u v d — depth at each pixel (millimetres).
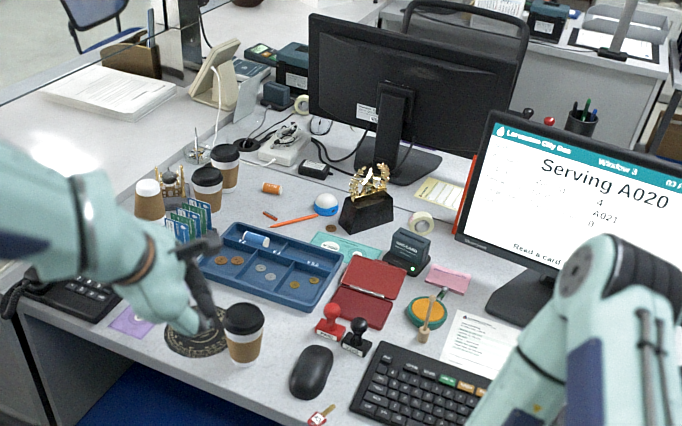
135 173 1388
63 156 1419
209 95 1720
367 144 1604
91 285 1059
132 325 1043
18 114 1560
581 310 558
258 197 1387
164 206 1250
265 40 2134
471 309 1149
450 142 1422
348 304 1118
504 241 1124
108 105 1579
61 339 1235
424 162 1553
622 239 578
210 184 1241
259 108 1749
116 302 1071
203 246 618
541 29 2414
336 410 940
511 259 1132
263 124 1673
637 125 2445
